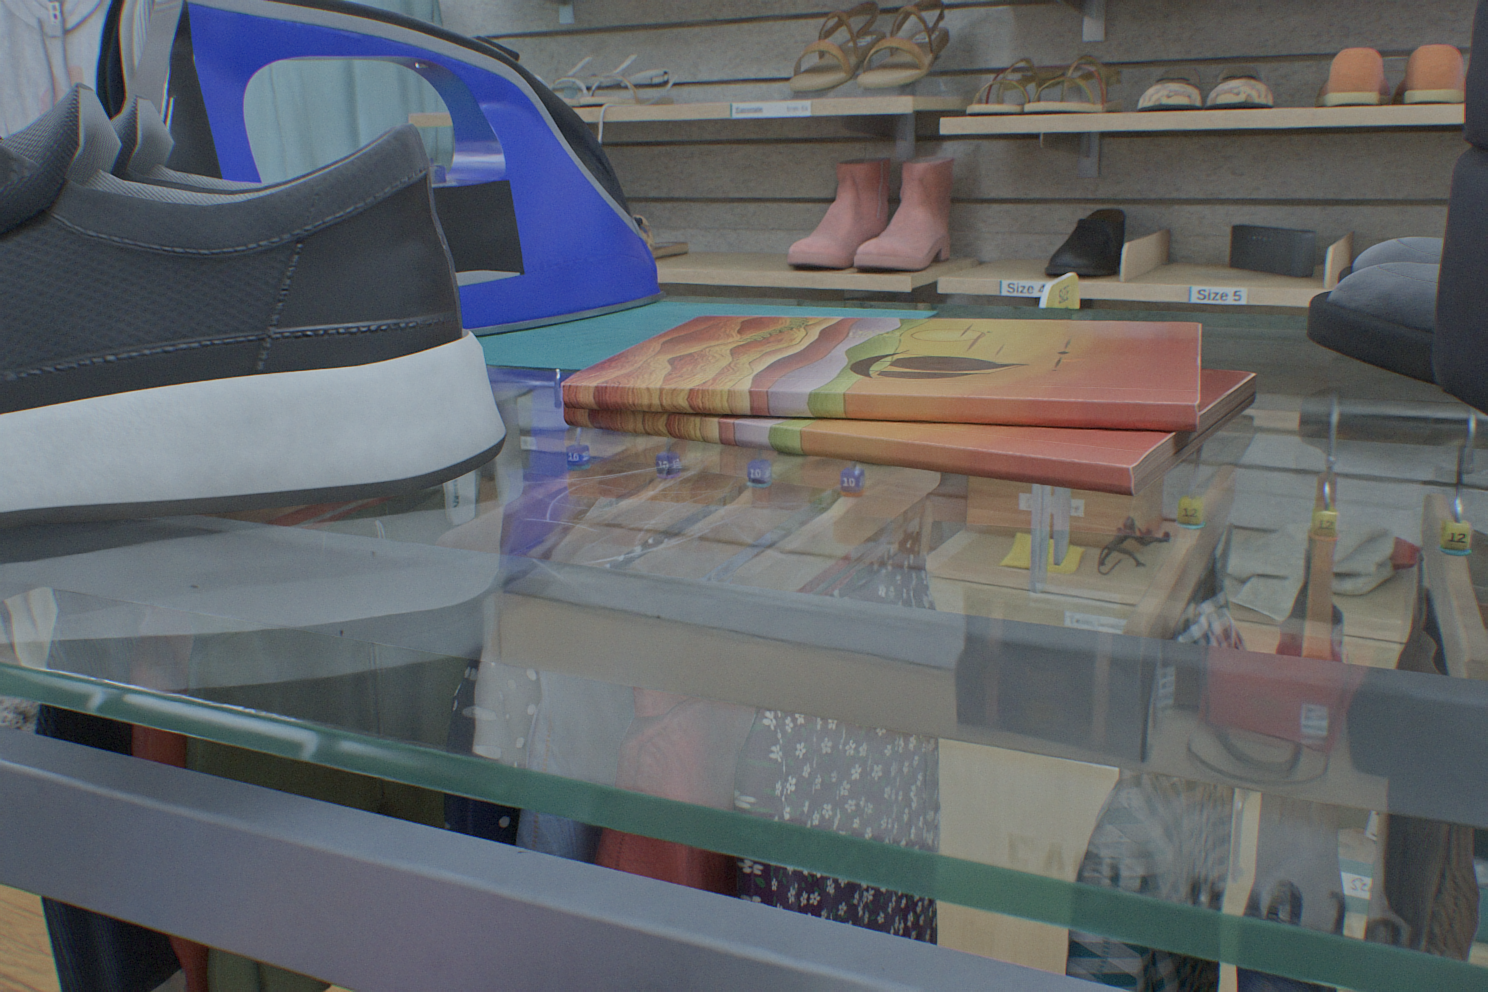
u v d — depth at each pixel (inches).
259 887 18.09
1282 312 79.26
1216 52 77.58
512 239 26.32
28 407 13.69
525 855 16.96
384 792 45.68
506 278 26.13
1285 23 75.52
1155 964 28.86
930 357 17.60
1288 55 76.25
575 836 33.92
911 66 78.33
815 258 80.74
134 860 19.09
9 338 13.47
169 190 15.79
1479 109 14.83
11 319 13.45
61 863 19.84
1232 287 69.07
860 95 88.53
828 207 91.55
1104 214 81.52
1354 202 76.45
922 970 14.46
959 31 84.39
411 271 14.83
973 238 87.19
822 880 34.72
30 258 13.47
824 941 15.02
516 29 100.17
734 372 17.12
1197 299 69.97
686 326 20.73
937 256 84.36
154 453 13.97
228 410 14.11
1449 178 73.50
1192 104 69.13
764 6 90.26
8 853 20.35
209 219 13.77
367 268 14.53
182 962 41.83
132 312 13.77
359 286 14.50
